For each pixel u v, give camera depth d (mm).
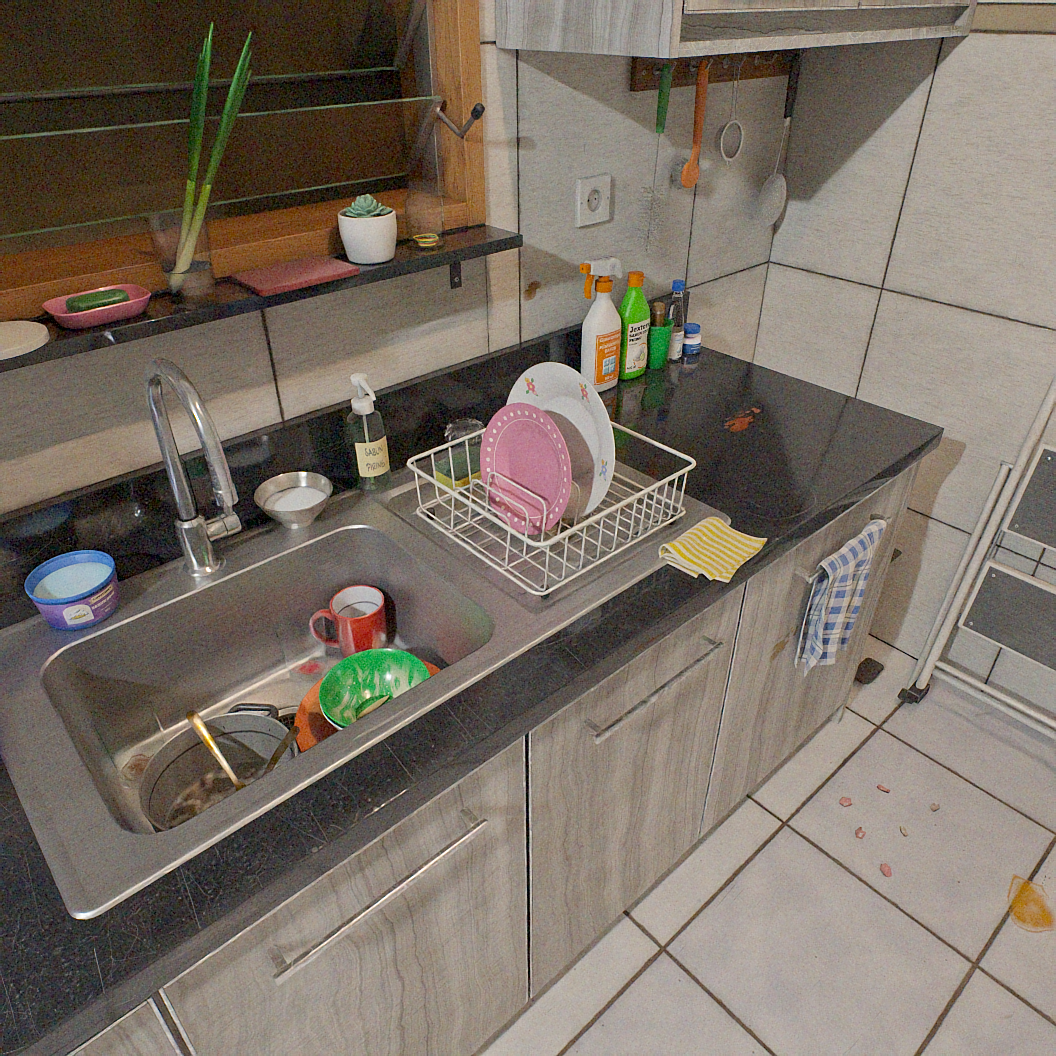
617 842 1297
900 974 1435
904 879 1588
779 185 1838
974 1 1467
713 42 1062
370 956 934
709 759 1425
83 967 665
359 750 851
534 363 1553
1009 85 1487
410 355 1372
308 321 1216
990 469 1779
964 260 1658
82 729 1025
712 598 1109
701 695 1279
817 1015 1378
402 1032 1068
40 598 976
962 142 1579
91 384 1045
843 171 1774
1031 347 1625
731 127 1634
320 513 1240
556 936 1289
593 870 1278
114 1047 709
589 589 1079
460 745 859
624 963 1454
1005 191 1556
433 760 843
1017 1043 1340
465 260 1367
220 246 1086
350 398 1326
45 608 988
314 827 776
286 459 1266
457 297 1388
